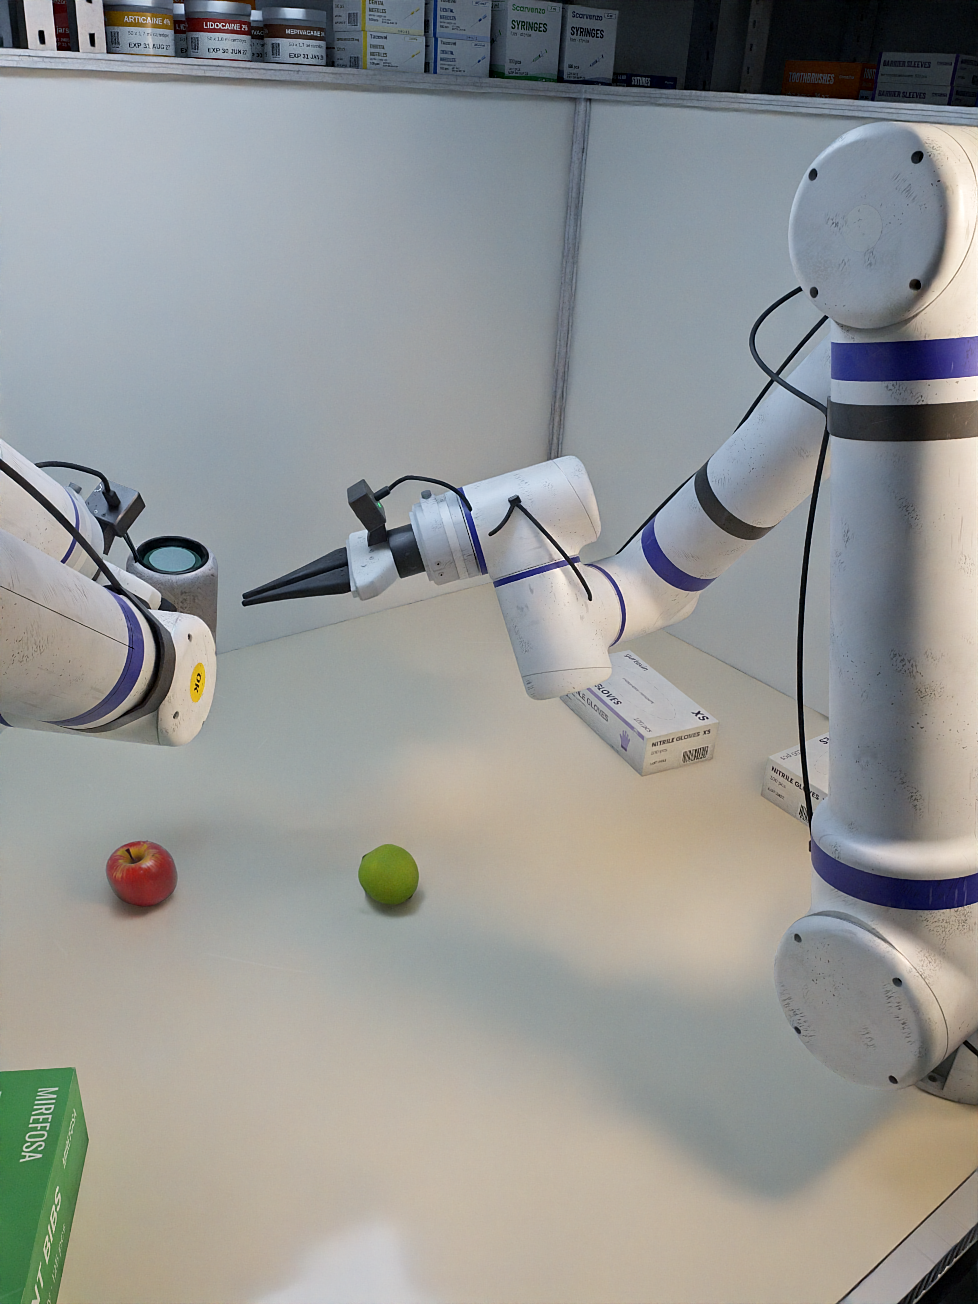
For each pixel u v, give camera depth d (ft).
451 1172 3.173
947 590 2.587
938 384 2.446
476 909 4.209
